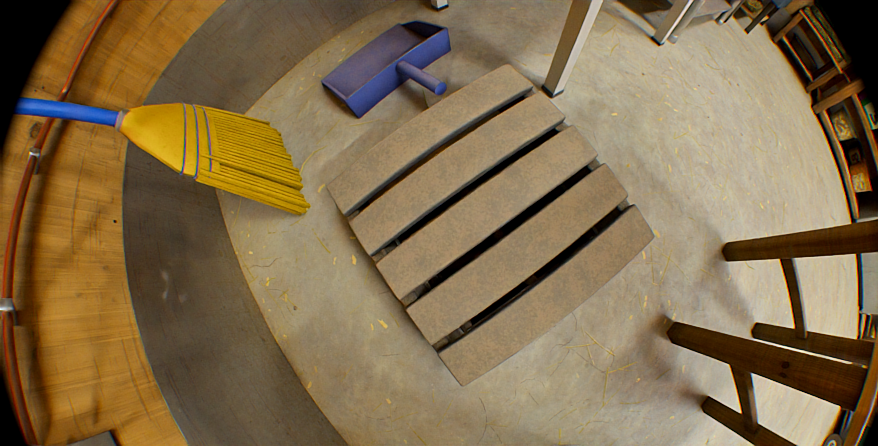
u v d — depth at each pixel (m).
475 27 0.463
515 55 0.449
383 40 0.486
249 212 0.516
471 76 0.460
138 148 0.276
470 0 0.468
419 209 0.334
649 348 0.399
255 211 0.513
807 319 0.275
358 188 0.346
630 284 0.410
